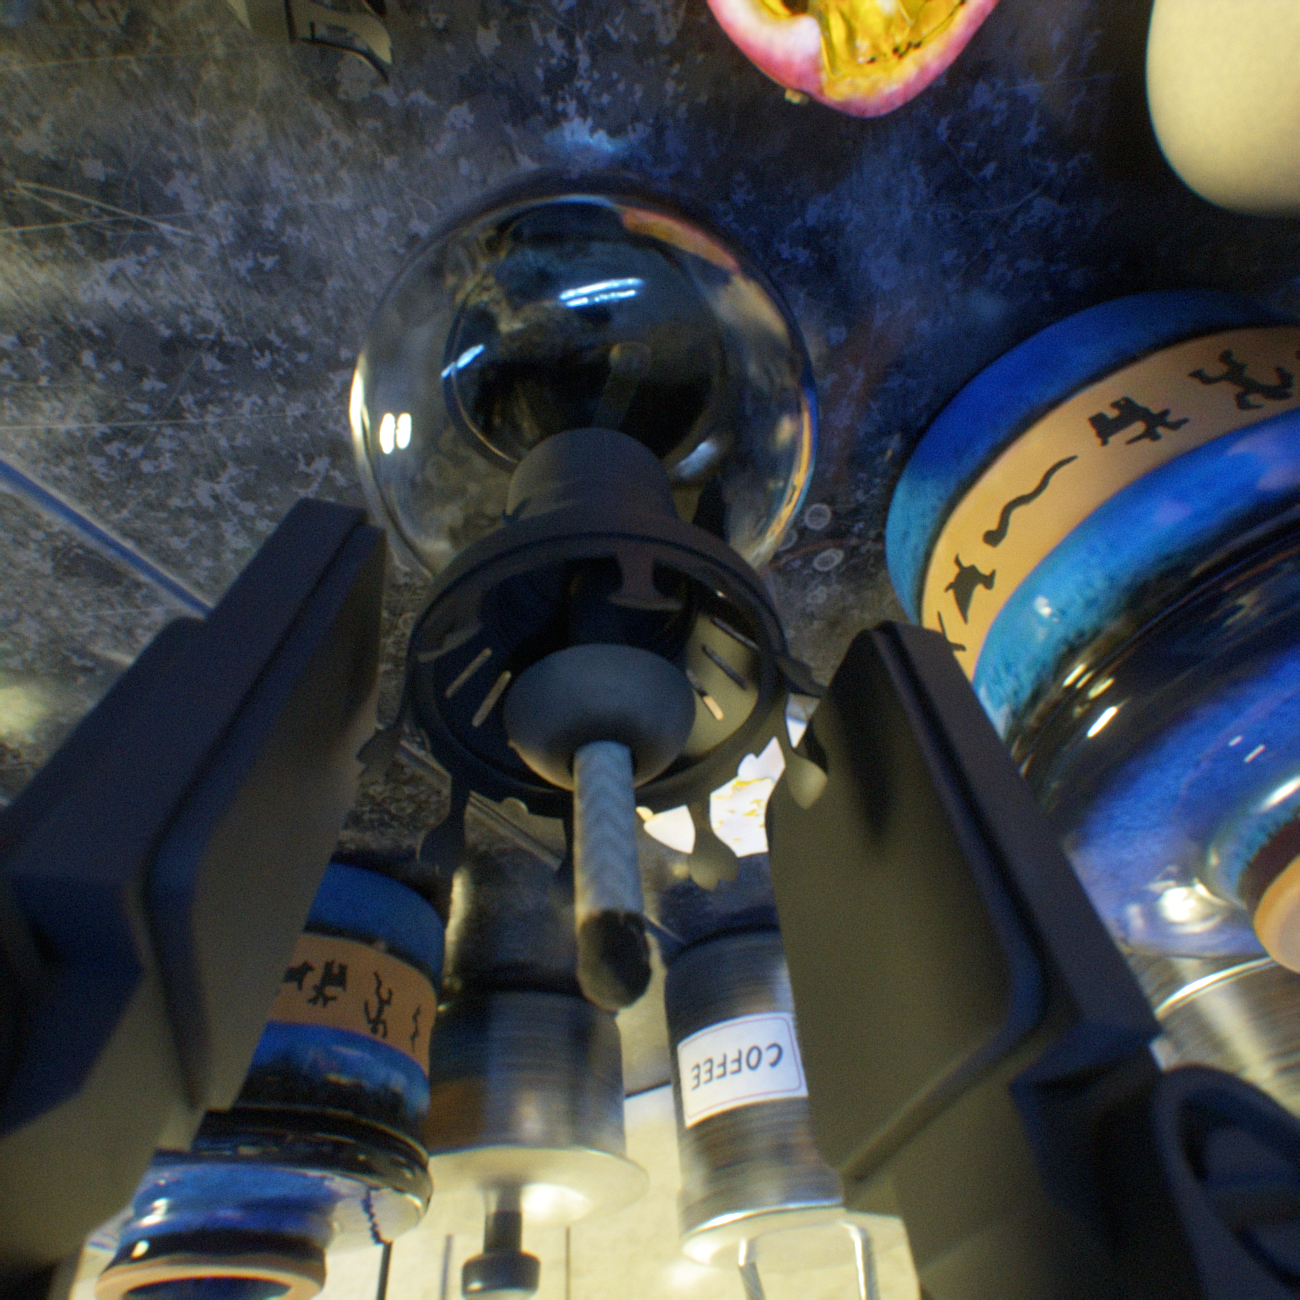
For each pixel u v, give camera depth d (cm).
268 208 13.8
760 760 22.4
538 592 10.5
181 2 12.0
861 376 16.5
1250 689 9.7
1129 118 13.7
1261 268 15.5
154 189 13.5
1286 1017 19.1
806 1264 27.3
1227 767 10.6
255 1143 19.5
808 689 6.6
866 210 14.4
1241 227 15.0
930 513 16.2
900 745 6.1
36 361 15.3
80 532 17.9
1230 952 14.7
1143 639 10.1
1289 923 10.8
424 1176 22.6
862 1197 5.8
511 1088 30.0
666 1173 39.5
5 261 14.1
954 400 16.4
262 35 9.8
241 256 14.3
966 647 14.8
